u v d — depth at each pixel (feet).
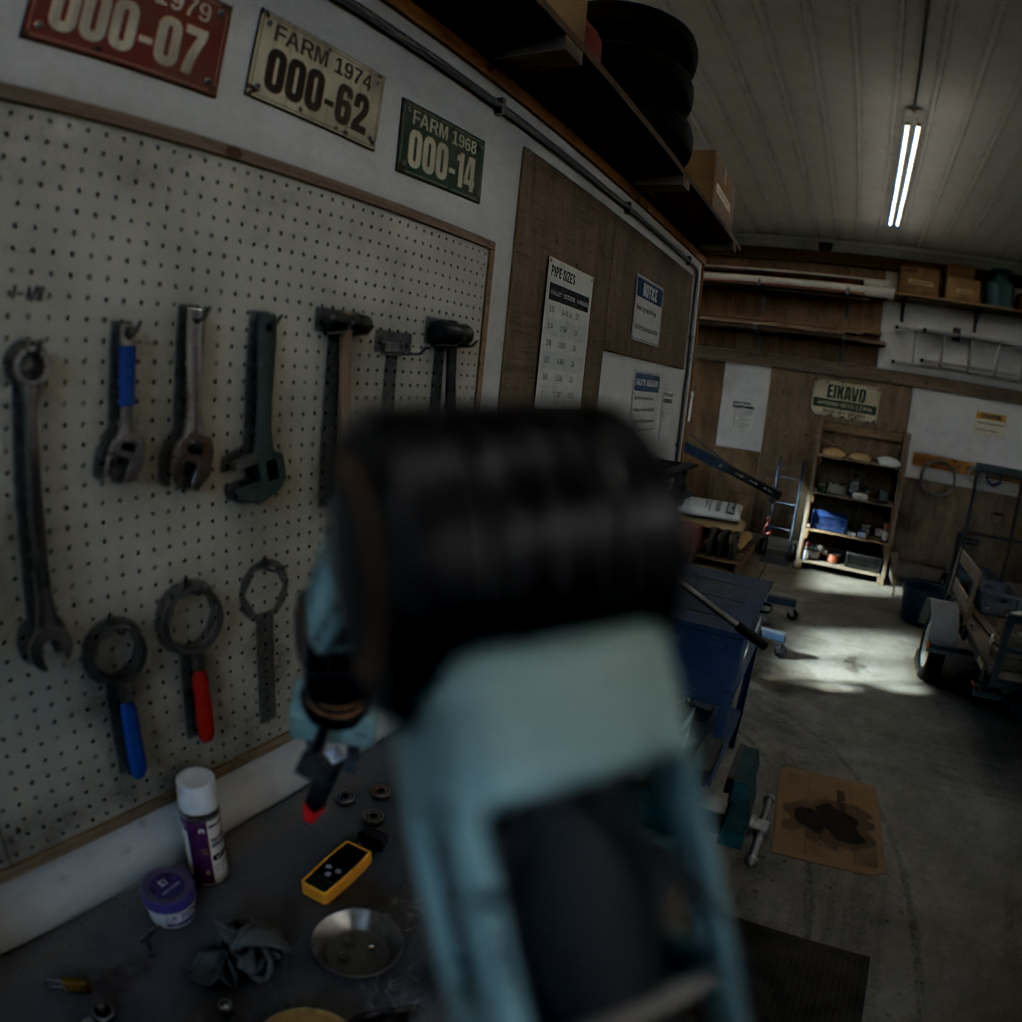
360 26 3.126
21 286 1.920
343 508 0.653
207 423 2.818
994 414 19.063
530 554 0.578
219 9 2.348
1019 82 7.784
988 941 5.391
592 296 6.531
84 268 2.129
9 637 2.080
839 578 20.862
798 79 10.215
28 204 1.859
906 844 7.388
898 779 9.011
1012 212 13.718
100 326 2.250
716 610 5.863
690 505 22.900
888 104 10.246
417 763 0.608
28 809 2.164
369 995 2.379
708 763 3.464
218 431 2.882
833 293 20.555
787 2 7.780
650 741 0.591
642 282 7.777
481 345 4.734
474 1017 0.535
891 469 21.112
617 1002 0.517
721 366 23.737
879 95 9.994
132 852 2.752
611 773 0.566
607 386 7.402
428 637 0.545
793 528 22.432
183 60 2.291
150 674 2.718
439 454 0.585
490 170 4.564
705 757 3.532
